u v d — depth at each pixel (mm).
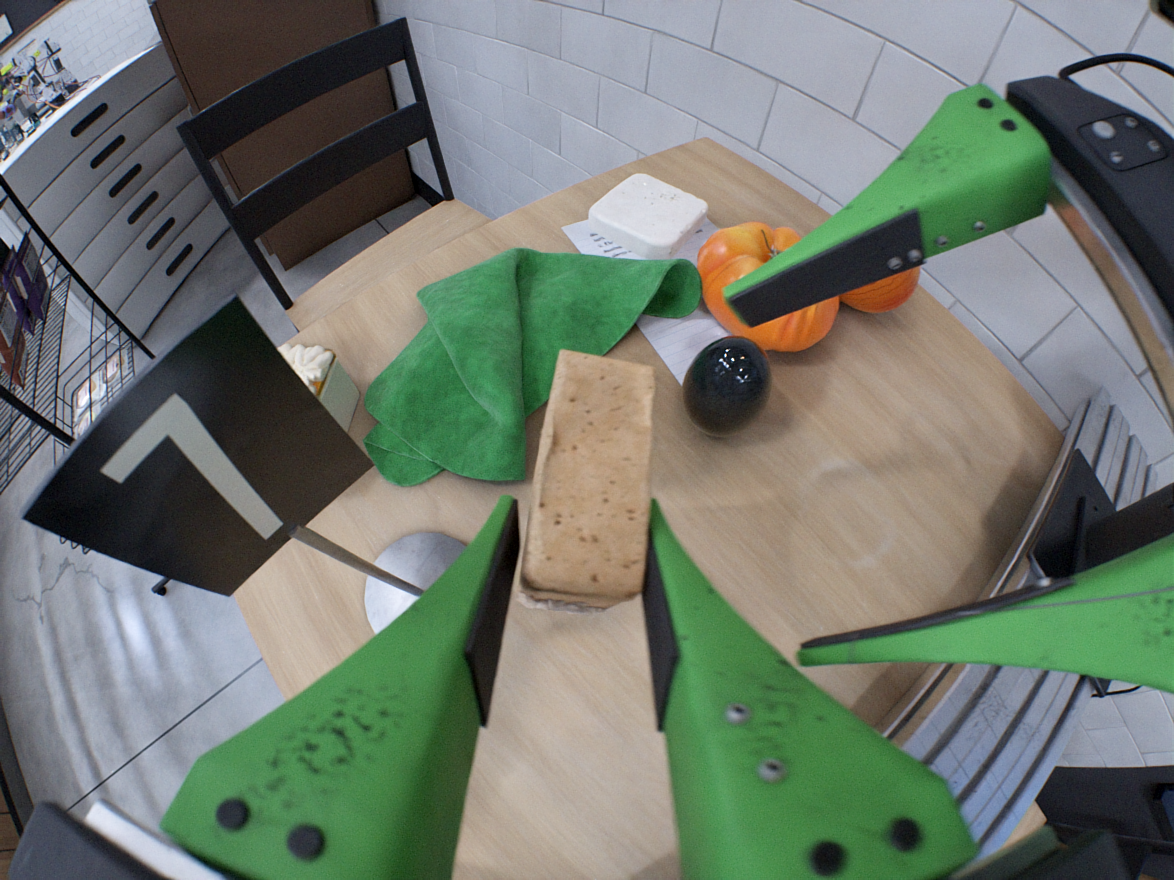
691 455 275
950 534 254
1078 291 271
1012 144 65
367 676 58
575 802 188
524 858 172
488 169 1054
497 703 209
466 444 263
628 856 174
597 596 97
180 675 783
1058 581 52
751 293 113
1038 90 59
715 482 267
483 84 825
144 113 866
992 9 180
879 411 295
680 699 63
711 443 279
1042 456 285
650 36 481
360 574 235
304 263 1384
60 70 959
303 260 1391
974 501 265
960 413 299
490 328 272
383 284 331
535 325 298
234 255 1423
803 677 59
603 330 309
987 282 358
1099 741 388
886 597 236
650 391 114
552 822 182
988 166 71
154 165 1015
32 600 769
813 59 355
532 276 325
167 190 1120
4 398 330
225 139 446
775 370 306
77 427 730
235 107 424
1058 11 132
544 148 831
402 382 274
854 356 316
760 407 241
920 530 256
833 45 327
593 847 176
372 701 53
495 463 249
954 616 63
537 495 101
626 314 308
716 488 266
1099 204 55
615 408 112
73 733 624
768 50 385
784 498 264
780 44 369
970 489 269
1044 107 58
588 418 108
